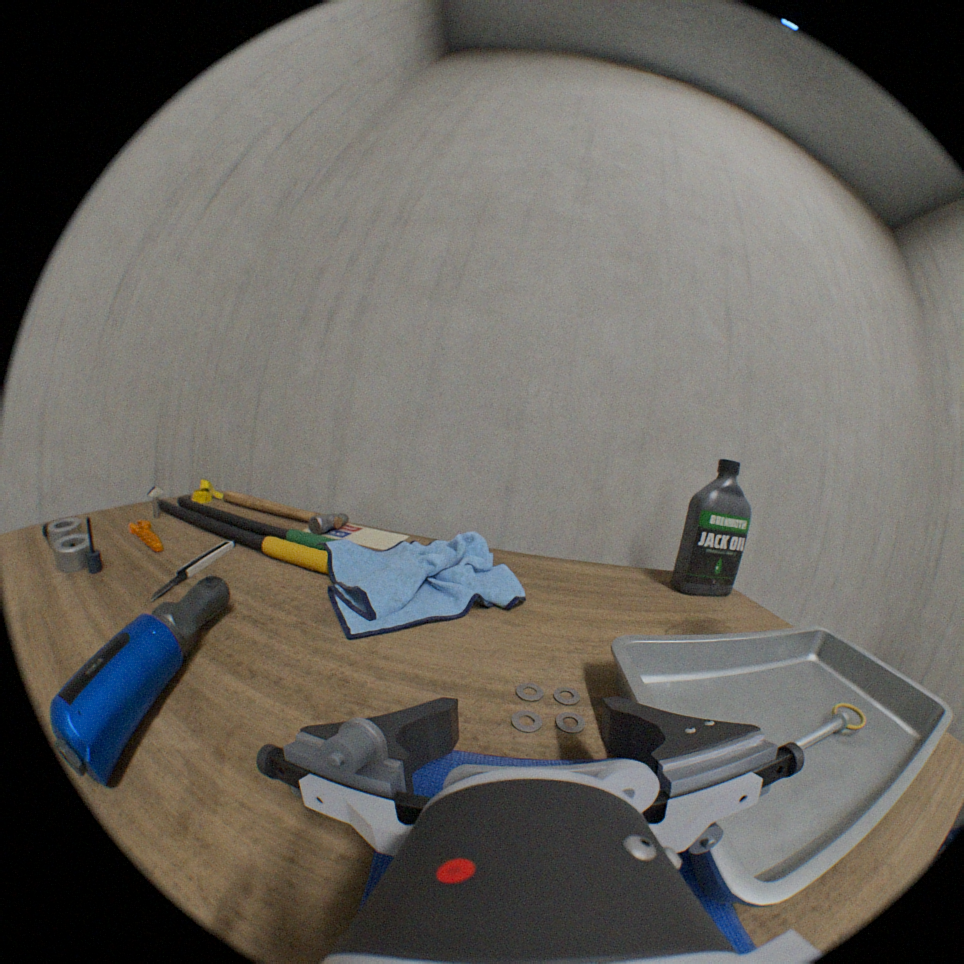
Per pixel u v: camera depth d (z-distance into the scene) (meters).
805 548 0.666
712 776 0.054
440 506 0.608
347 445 0.582
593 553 0.633
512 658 0.236
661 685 0.208
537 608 0.339
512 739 0.148
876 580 0.720
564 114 0.455
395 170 0.477
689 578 0.433
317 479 0.587
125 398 0.200
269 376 0.546
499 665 0.223
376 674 0.177
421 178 0.490
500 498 0.611
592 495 0.618
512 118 0.455
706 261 0.556
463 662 0.218
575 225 0.536
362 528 0.506
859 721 0.110
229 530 0.287
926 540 0.742
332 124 0.303
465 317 0.560
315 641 0.188
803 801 0.068
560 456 0.605
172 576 0.163
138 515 0.219
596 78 0.396
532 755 0.137
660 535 0.635
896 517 0.691
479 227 0.528
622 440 0.607
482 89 0.407
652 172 0.508
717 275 0.562
